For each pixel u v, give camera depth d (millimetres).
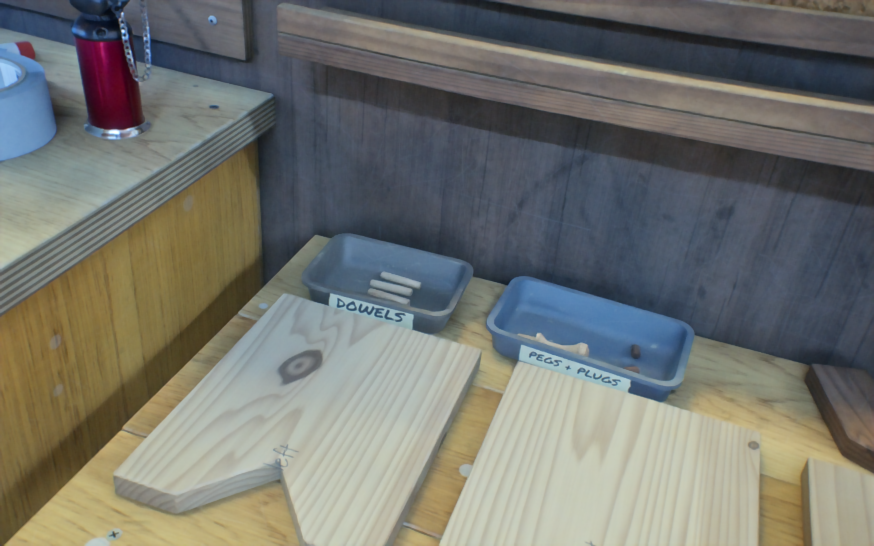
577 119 686
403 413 603
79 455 670
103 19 629
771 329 719
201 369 656
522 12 660
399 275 779
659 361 703
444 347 670
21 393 589
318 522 518
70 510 539
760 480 604
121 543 521
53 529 527
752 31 594
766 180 658
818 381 675
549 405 622
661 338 714
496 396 654
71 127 679
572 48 660
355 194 801
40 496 640
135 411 727
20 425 597
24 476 616
